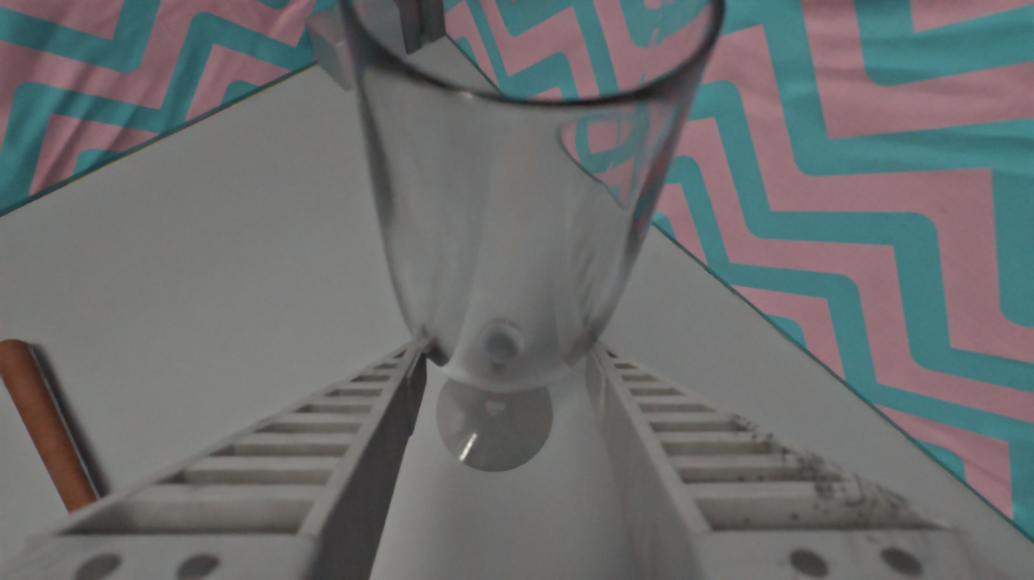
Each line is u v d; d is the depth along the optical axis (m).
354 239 0.302
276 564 0.067
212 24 0.302
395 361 0.142
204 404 0.253
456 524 0.236
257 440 0.098
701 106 0.243
